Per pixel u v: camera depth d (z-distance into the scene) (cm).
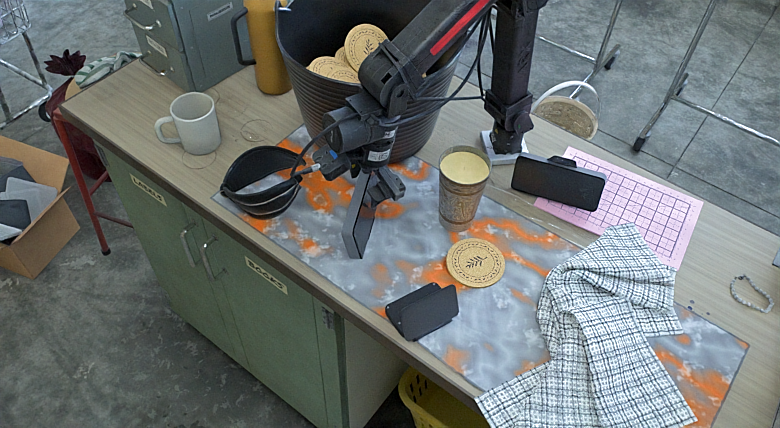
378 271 106.5
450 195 104.1
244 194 106.5
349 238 102.2
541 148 126.3
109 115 128.1
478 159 105.7
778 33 312.0
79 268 213.7
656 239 112.4
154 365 192.9
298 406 169.8
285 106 131.5
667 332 100.7
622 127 266.0
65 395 186.2
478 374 95.5
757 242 113.2
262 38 122.3
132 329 200.2
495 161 122.0
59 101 212.0
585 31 307.8
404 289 104.5
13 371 190.3
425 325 97.9
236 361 183.1
